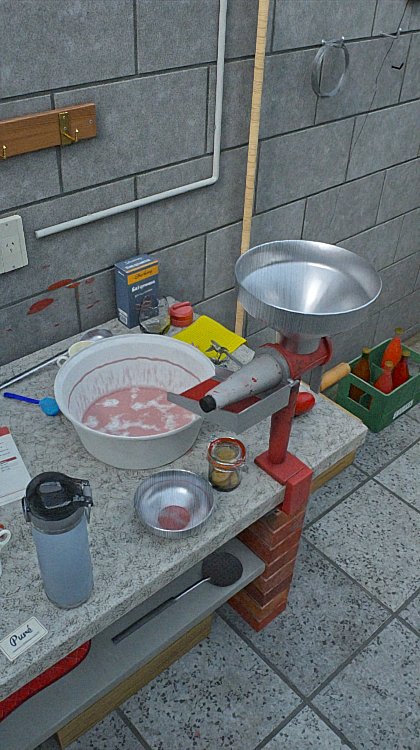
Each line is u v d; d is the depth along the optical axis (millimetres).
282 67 1662
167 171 1579
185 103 1512
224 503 1228
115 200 1517
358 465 2425
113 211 1515
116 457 1251
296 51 1671
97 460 1302
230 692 1737
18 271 1434
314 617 1924
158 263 1716
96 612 1038
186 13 1391
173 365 1432
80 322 1637
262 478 1282
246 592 1837
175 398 1153
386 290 2686
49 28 1206
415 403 2692
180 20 1390
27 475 1261
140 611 1552
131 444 1205
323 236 2175
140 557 1125
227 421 1052
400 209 2434
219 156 1656
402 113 2131
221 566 1659
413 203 2478
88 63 1297
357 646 1855
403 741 1648
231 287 1982
